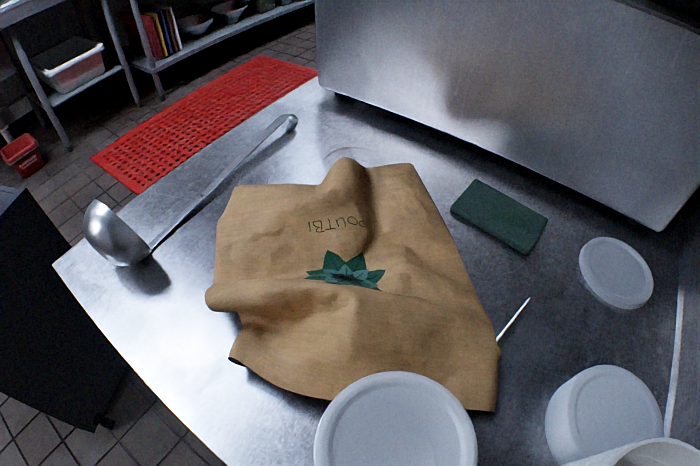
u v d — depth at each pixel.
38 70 1.722
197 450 0.985
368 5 0.455
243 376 0.317
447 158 0.518
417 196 0.445
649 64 0.299
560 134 0.413
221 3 2.630
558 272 0.389
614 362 0.316
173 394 0.302
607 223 0.439
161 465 0.946
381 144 0.537
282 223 0.404
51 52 1.938
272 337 0.326
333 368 0.283
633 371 0.307
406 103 0.528
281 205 0.410
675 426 0.257
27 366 0.699
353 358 0.283
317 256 0.397
